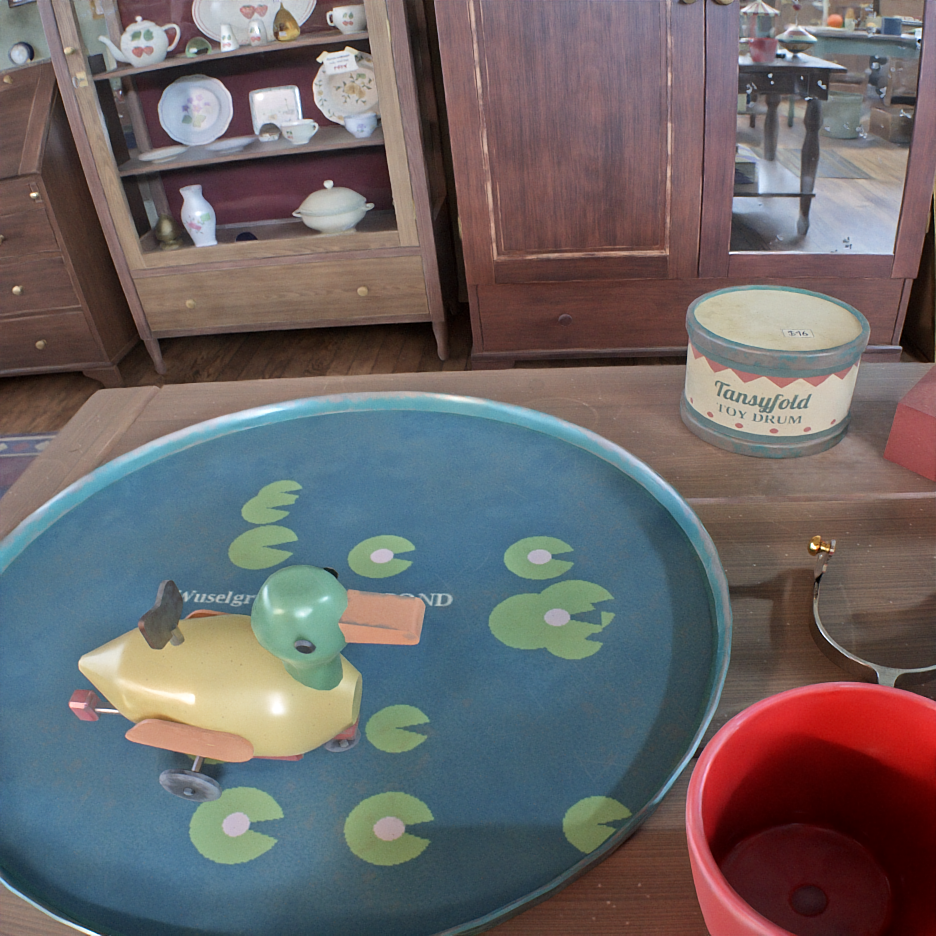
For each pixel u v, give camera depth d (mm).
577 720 350
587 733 343
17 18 3735
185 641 302
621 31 1466
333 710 302
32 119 1821
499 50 1514
